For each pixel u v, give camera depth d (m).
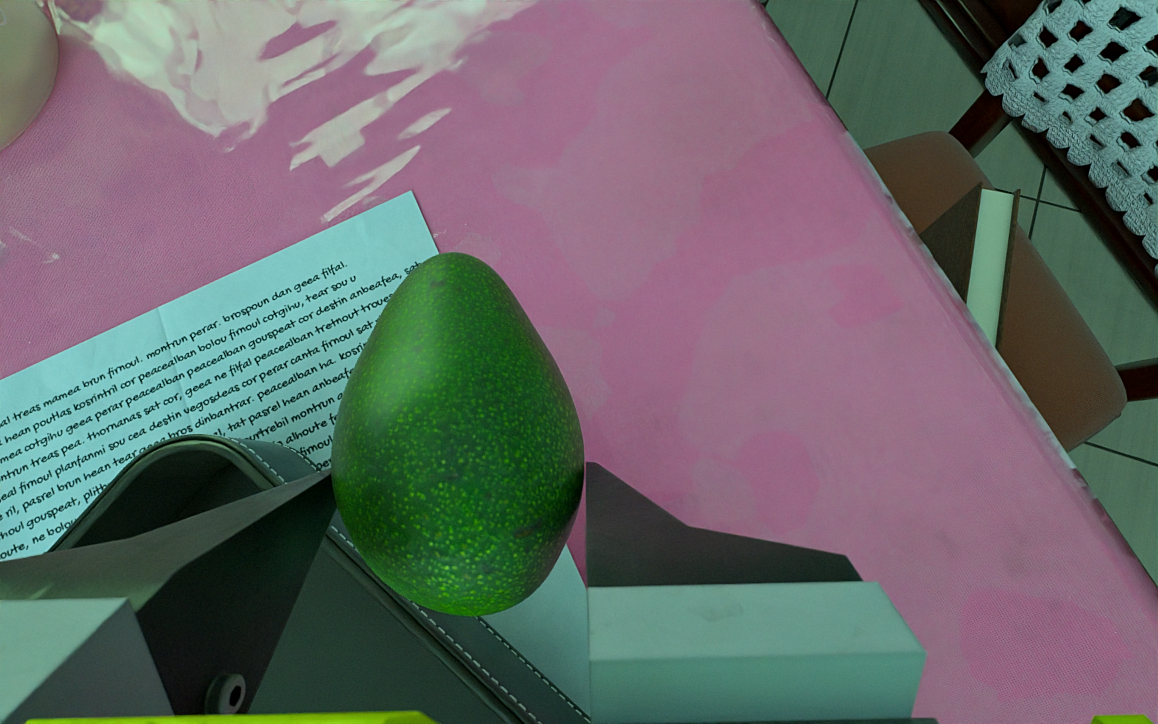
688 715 0.065
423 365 0.115
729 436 0.230
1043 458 0.205
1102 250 1.010
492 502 0.107
